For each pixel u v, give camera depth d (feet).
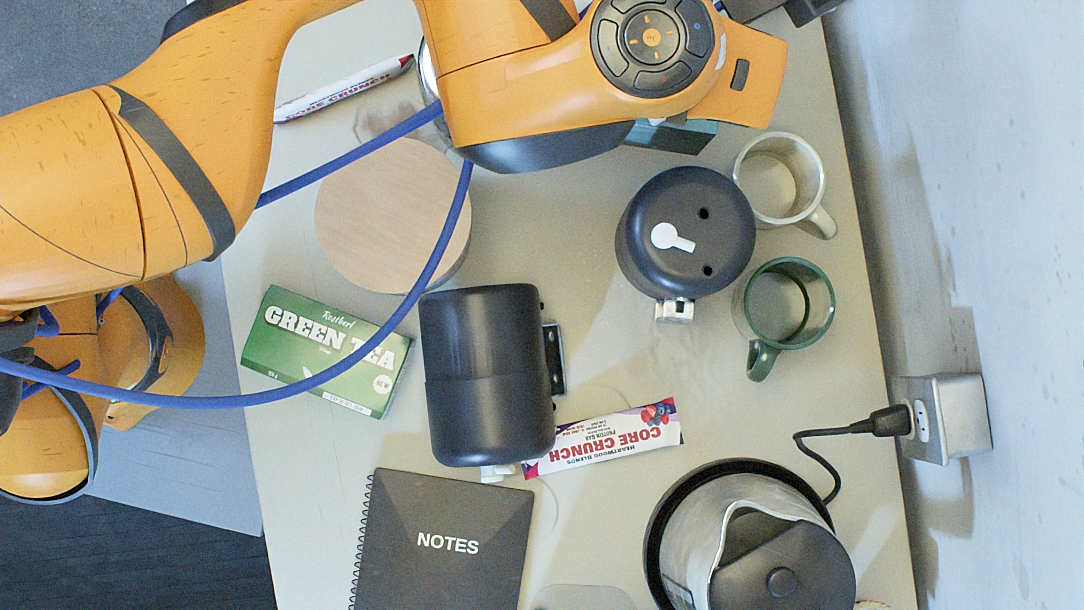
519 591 4.076
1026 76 2.758
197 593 6.486
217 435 4.552
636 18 2.455
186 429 4.551
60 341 3.339
